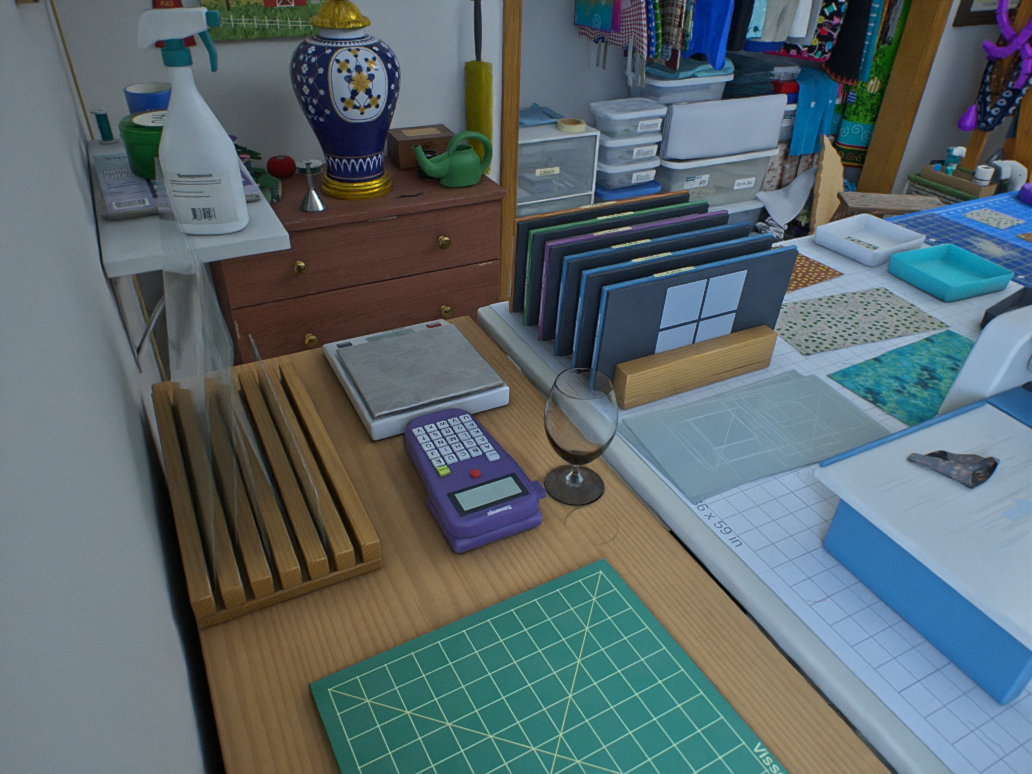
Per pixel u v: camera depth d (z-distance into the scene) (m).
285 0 1.834
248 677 0.641
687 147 2.985
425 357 0.999
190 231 0.986
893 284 1.277
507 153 2.336
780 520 0.794
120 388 0.748
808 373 1.036
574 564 0.756
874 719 0.609
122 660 0.375
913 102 3.080
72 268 0.614
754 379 1.020
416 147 1.851
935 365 1.061
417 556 0.760
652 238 1.035
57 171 0.704
